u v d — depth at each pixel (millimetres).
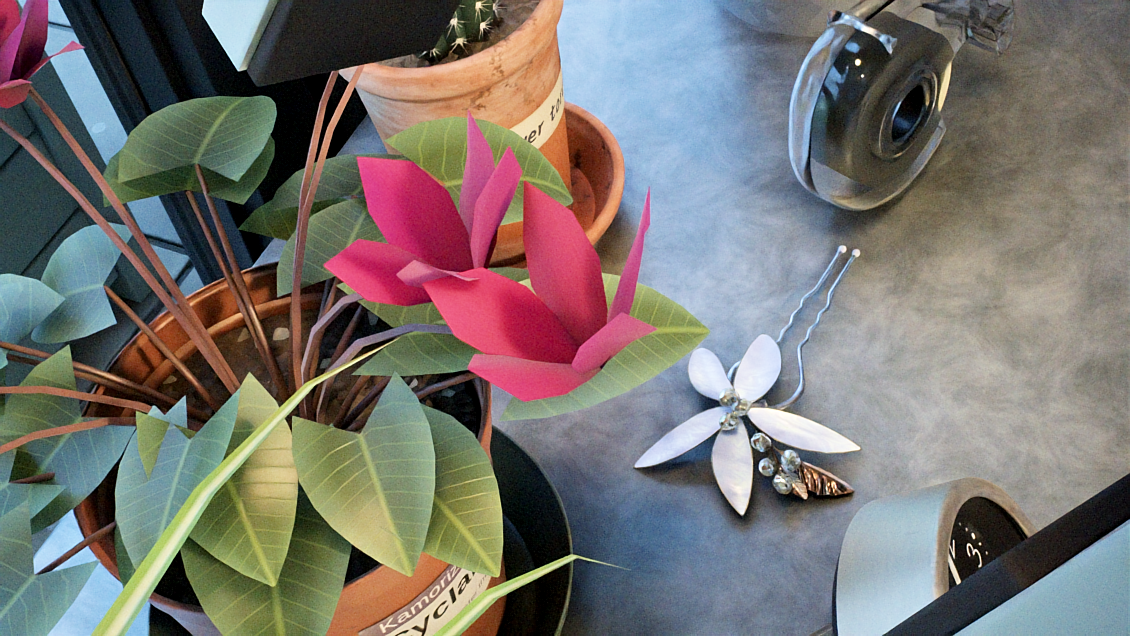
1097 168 549
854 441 498
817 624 461
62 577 367
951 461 486
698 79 621
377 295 314
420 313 402
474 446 366
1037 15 603
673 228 573
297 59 122
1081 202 540
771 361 511
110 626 234
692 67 626
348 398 412
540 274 307
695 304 548
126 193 427
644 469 509
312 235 426
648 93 622
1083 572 75
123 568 384
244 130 433
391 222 328
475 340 300
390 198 327
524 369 288
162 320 455
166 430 363
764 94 608
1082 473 474
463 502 358
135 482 356
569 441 522
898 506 390
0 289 417
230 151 426
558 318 306
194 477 347
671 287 555
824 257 549
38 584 370
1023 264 529
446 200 326
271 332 461
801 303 532
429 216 325
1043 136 563
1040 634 78
